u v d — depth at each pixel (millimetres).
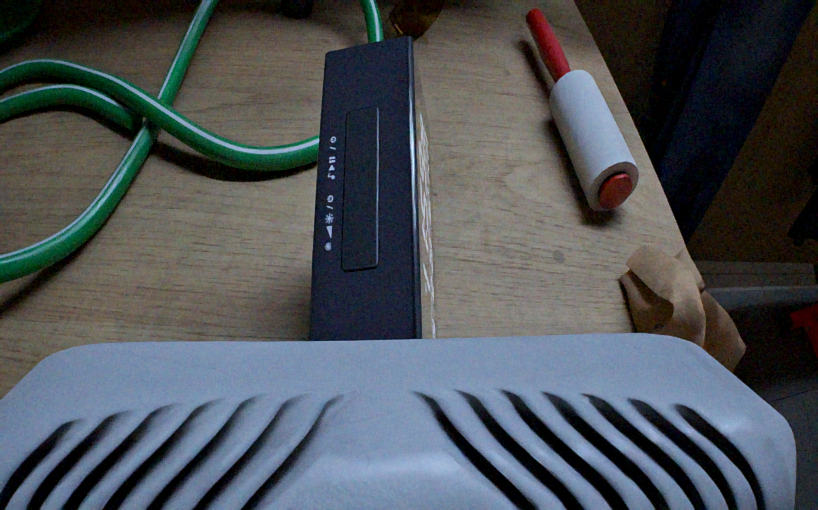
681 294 314
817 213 989
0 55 411
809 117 982
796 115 976
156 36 455
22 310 285
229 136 400
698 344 332
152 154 376
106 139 376
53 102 378
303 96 440
